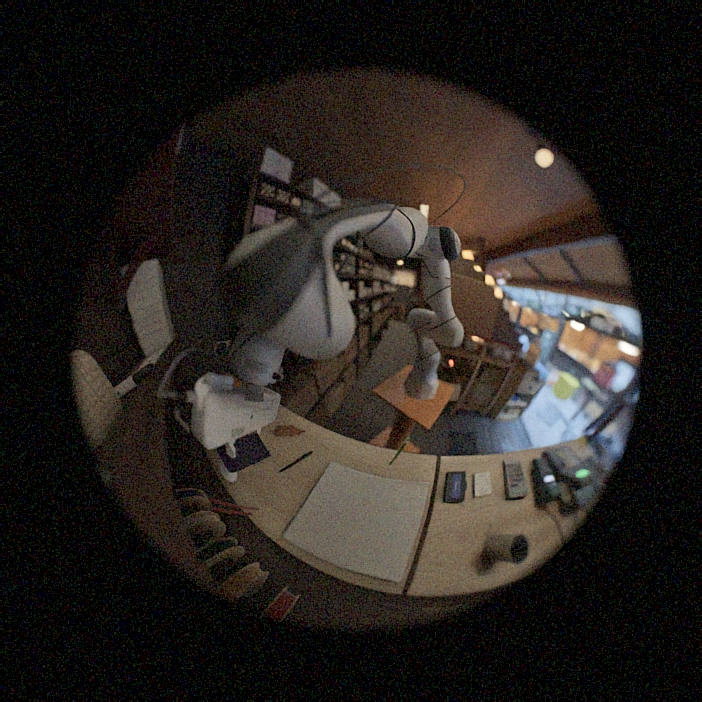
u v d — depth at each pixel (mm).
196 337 336
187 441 124
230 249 338
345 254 1099
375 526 123
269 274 56
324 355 167
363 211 88
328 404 1349
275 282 60
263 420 192
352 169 361
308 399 993
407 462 306
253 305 61
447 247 221
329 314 116
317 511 158
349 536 97
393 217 120
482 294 734
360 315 1757
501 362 858
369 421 1421
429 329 471
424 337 511
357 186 586
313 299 93
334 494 213
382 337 3530
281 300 72
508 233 434
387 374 2191
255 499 140
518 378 744
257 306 63
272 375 171
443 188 379
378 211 100
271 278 58
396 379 737
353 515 156
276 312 77
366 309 2071
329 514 154
